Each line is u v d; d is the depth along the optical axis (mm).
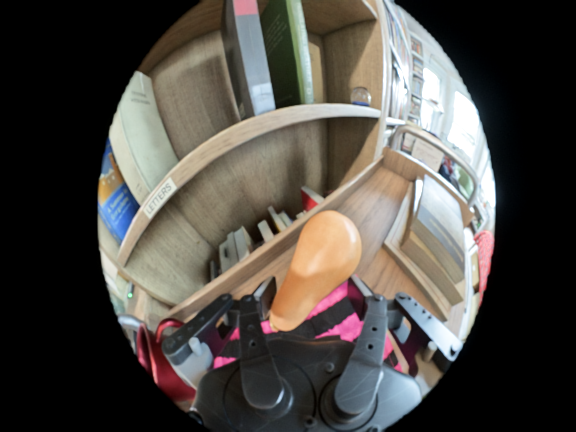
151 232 101
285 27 57
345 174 514
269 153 370
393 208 154
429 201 82
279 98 178
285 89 150
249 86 81
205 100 159
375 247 122
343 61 206
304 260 83
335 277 74
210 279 277
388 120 275
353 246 75
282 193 504
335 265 74
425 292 56
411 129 133
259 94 93
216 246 401
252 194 410
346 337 67
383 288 88
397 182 198
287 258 140
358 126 328
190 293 162
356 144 378
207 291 90
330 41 174
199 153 73
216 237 384
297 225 134
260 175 393
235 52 59
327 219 87
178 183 68
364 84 212
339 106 140
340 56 199
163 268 110
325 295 77
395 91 263
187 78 88
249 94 90
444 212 62
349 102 300
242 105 135
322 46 206
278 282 121
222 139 82
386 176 219
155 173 65
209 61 99
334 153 512
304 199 451
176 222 209
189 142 185
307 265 80
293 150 424
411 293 69
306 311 72
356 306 65
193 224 293
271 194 468
